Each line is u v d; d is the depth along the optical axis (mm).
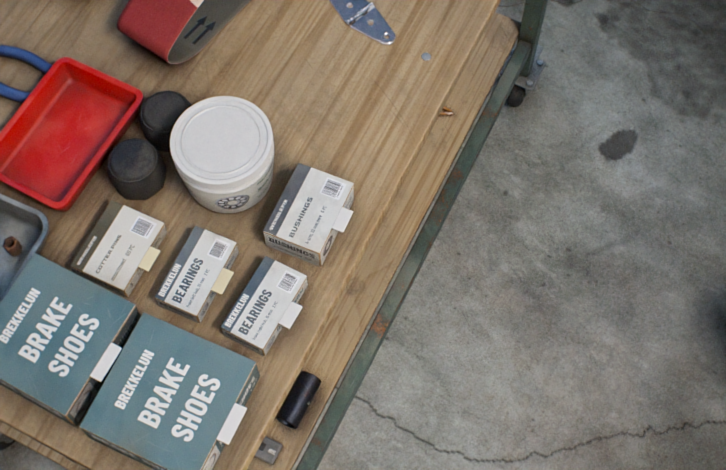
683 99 2039
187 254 1001
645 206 1938
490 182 1964
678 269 1882
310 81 1111
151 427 910
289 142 1079
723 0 2145
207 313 999
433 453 1745
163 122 1045
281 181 1059
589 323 1840
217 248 1004
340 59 1122
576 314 1848
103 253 1005
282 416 1492
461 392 1790
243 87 1109
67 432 950
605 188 1955
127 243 1010
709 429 1752
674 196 1946
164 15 1080
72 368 934
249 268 1018
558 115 2026
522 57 1808
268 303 978
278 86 1109
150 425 911
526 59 1834
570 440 1750
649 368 1802
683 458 1732
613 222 1924
